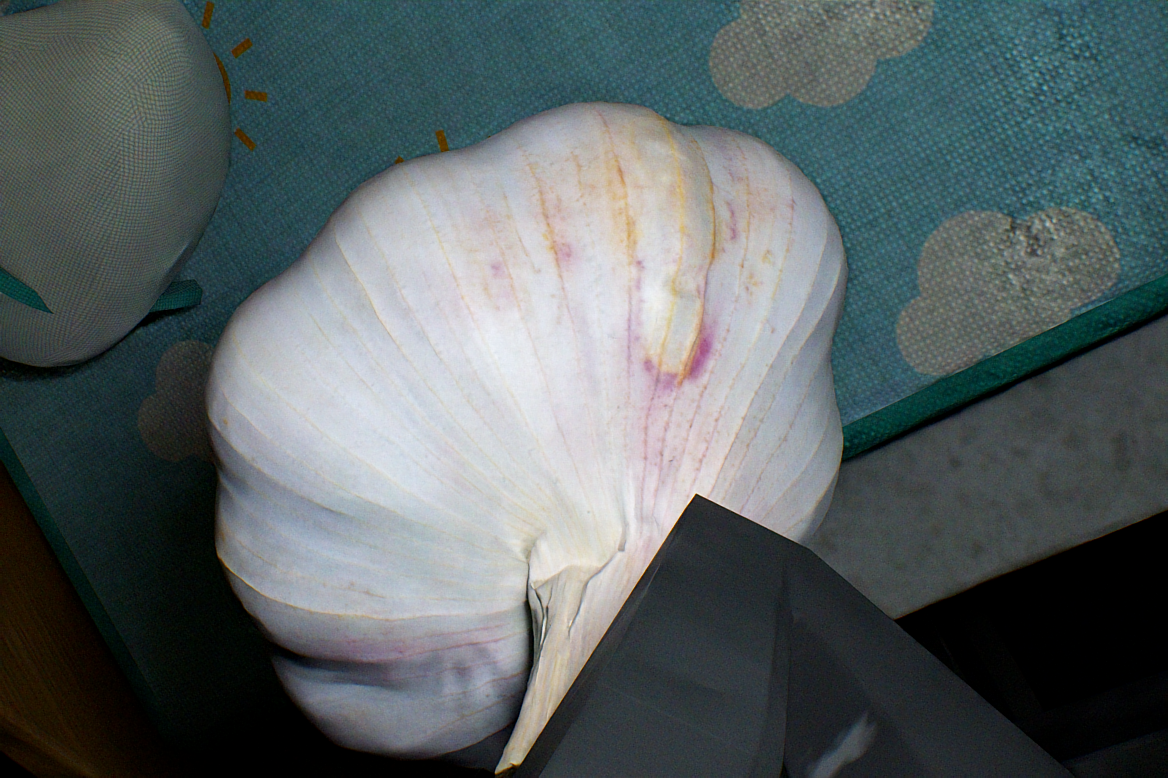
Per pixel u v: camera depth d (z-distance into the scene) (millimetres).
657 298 145
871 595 425
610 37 386
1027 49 345
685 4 376
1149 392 384
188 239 405
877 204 367
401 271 146
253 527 154
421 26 407
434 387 144
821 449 157
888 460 415
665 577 109
